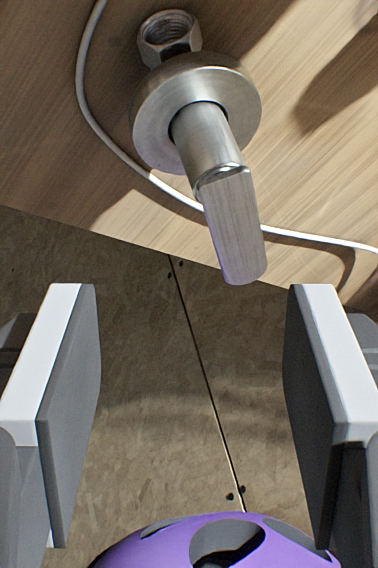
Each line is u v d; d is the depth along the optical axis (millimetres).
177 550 378
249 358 652
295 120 334
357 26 295
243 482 623
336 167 374
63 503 80
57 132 301
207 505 656
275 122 332
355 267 475
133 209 359
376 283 504
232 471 639
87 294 99
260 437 618
